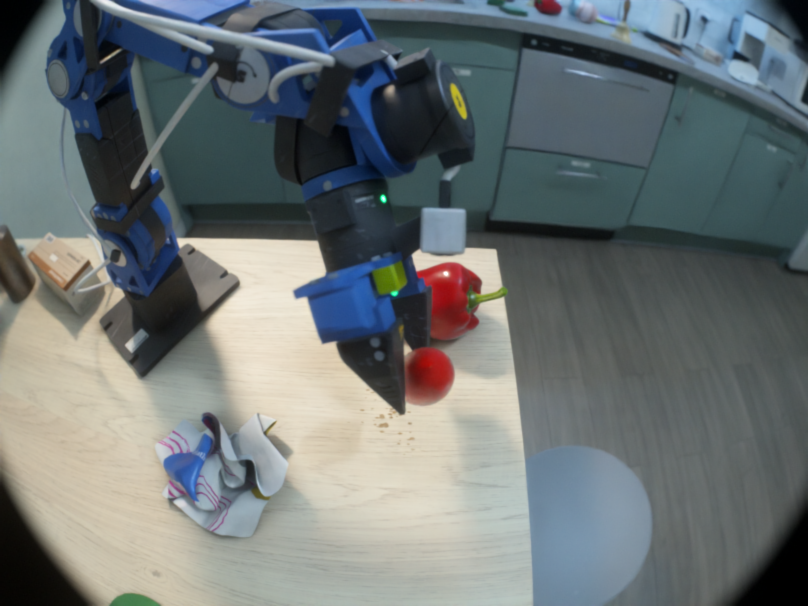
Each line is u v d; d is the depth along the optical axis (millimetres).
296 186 1525
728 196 1444
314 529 309
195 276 495
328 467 353
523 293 1517
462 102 244
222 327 455
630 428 1133
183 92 1211
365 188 256
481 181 1498
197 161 1427
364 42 241
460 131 224
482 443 377
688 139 1282
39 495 260
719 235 1609
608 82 1169
